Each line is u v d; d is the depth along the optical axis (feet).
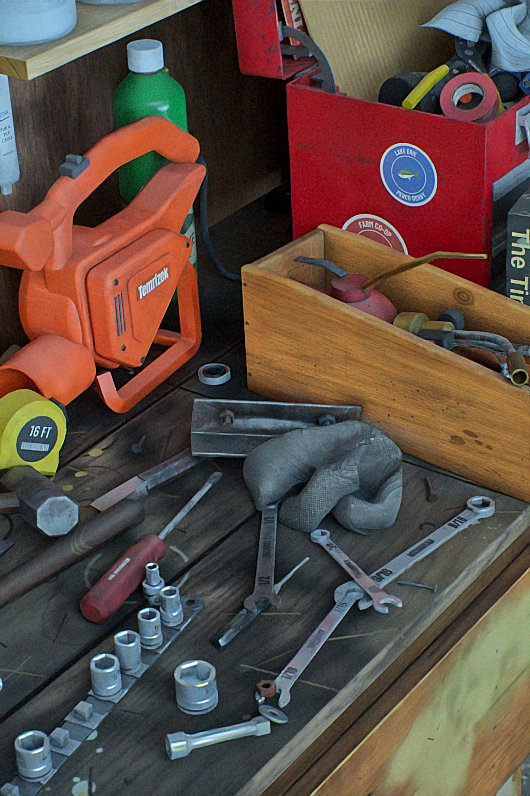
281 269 5.505
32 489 4.867
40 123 6.263
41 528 4.792
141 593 4.720
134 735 4.234
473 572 4.783
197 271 6.241
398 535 4.900
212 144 7.135
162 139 5.624
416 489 5.094
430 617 4.634
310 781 4.382
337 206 5.703
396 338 5.081
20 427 5.065
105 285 5.271
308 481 5.060
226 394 5.605
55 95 6.289
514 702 5.276
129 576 4.670
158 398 5.602
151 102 5.810
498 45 5.601
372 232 5.664
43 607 4.688
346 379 5.290
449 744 4.956
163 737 4.223
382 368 5.169
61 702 4.352
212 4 6.894
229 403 5.222
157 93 5.820
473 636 4.894
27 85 6.157
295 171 5.743
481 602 4.974
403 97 5.636
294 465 5.007
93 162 5.341
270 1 5.504
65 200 5.242
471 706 5.013
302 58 5.771
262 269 5.377
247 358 5.553
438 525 4.933
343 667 4.418
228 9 6.986
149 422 5.478
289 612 4.621
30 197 6.323
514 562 5.132
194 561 4.835
